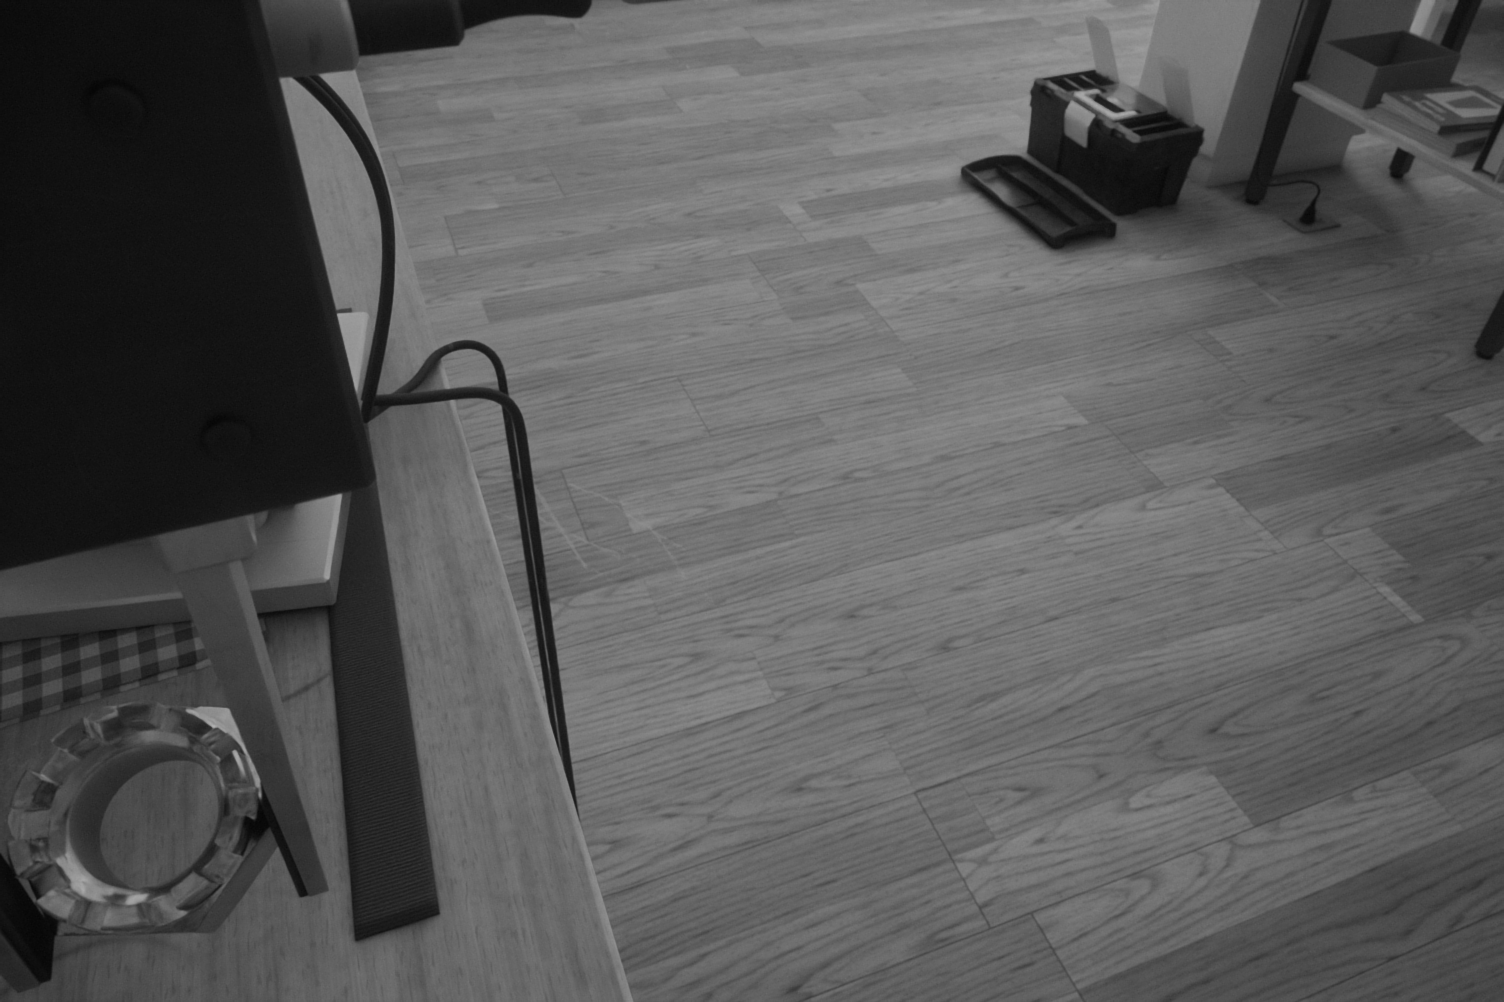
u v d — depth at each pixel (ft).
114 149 0.434
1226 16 8.406
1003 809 4.626
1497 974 4.146
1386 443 6.548
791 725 4.921
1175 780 4.753
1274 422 6.676
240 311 0.489
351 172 2.348
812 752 4.817
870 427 6.545
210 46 0.426
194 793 1.215
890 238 8.270
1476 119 7.318
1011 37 11.565
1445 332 7.477
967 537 5.857
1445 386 7.001
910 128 9.773
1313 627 5.434
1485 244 8.422
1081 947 4.186
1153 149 8.266
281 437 0.531
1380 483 6.270
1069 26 11.861
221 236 0.468
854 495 6.087
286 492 0.548
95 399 0.486
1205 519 6.007
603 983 1.069
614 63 10.759
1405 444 6.545
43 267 0.448
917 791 4.681
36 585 1.364
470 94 10.111
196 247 0.466
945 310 7.534
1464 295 7.848
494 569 1.481
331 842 1.175
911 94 10.353
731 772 4.731
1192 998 4.051
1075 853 4.481
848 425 6.555
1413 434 6.620
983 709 5.012
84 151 0.430
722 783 4.689
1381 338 7.401
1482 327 7.535
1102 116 8.508
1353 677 5.203
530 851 1.172
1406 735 4.959
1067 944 4.194
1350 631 5.420
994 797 4.668
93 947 1.084
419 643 1.382
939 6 12.249
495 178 8.858
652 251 8.042
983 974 4.100
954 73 10.772
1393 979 4.122
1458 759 4.869
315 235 0.487
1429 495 6.202
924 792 4.679
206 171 0.451
